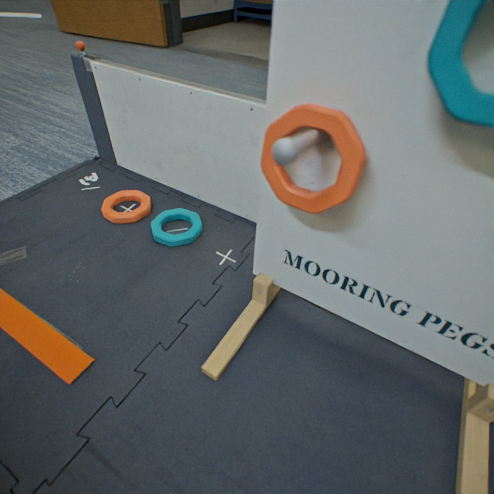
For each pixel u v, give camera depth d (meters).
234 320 0.596
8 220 0.775
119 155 0.958
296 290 0.562
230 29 2.716
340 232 0.440
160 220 0.764
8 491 0.400
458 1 0.223
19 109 1.292
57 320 0.579
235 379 0.515
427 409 0.493
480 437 0.452
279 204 0.469
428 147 0.321
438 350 0.468
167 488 0.408
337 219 0.430
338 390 0.509
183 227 0.782
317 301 0.549
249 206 0.791
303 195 0.379
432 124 0.307
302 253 0.502
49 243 0.723
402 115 0.317
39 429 0.451
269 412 0.480
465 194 0.328
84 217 0.795
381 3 0.276
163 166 0.878
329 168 0.393
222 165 0.759
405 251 0.403
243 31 2.675
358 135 0.332
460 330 0.427
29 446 0.435
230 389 0.503
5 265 0.669
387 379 0.525
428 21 0.266
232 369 0.527
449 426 0.477
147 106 0.778
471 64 0.268
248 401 0.491
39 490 0.402
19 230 0.750
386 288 0.453
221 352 0.529
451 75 0.242
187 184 0.868
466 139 0.300
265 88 1.608
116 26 2.142
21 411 0.467
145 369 0.520
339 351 0.558
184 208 0.838
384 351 0.562
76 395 0.486
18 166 0.975
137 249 0.720
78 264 0.680
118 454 0.433
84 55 0.808
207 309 0.611
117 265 0.683
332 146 0.369
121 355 0.536
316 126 0.334
